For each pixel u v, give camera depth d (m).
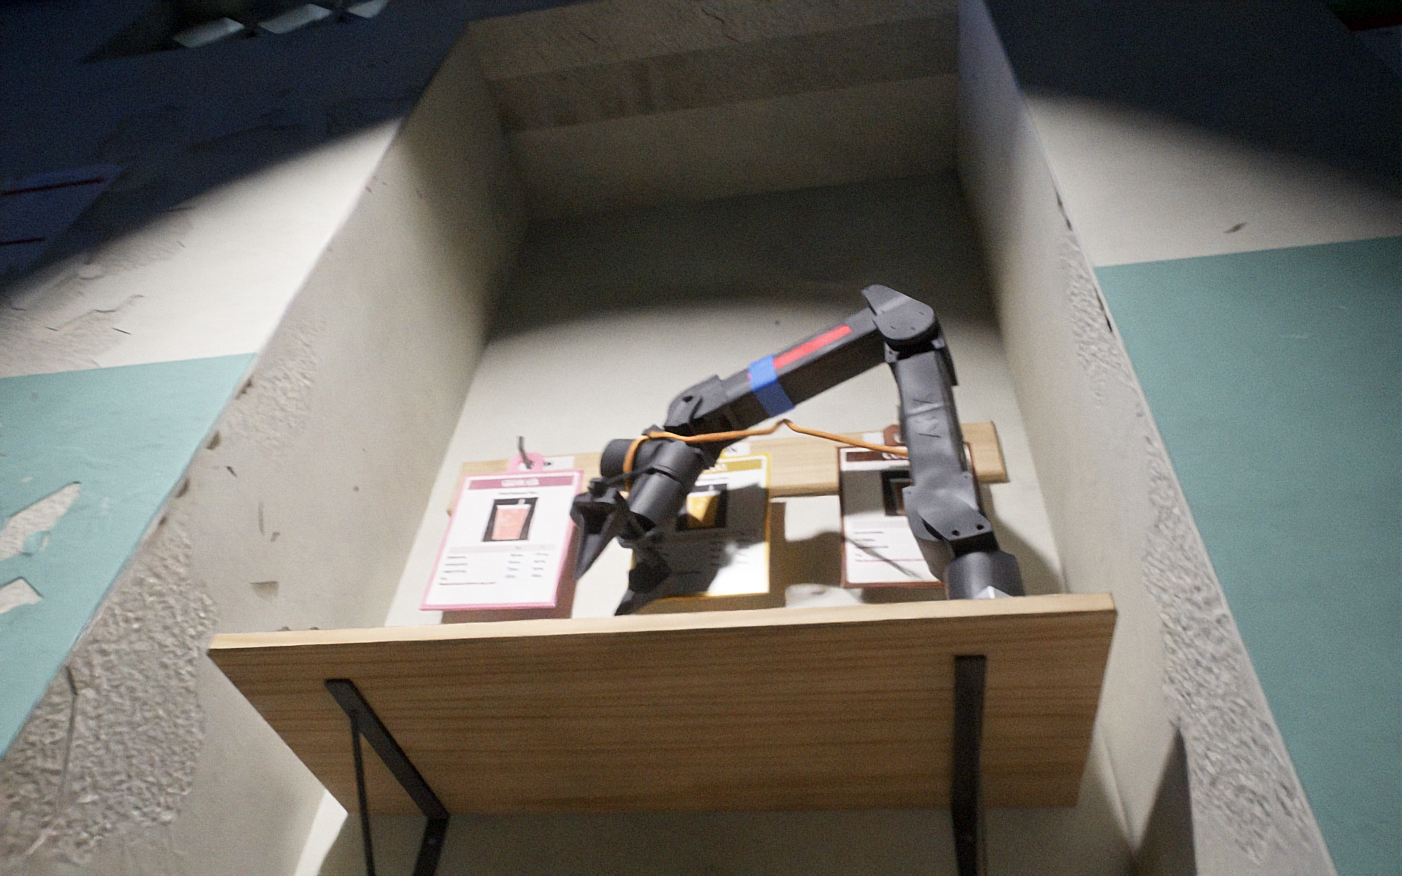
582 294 1.662
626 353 1.518
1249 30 1.115
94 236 1.257
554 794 0.947
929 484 0.856
